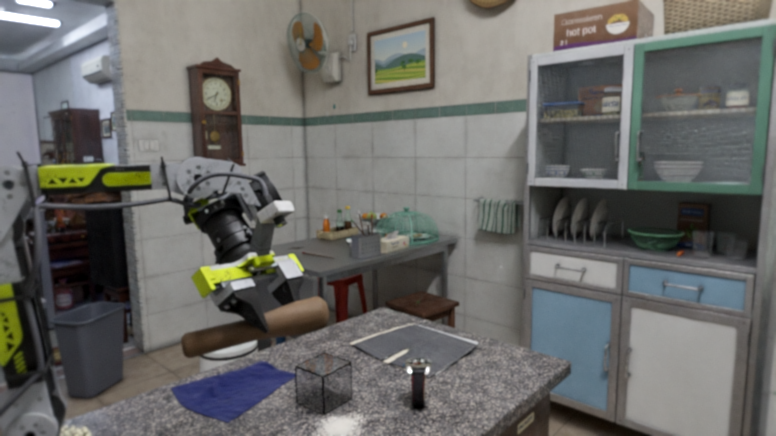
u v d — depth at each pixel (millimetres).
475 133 2904
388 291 3540
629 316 2013
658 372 1966
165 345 3289
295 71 3888
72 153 7904
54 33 7335
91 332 2564
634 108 1916
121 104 2996
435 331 1289
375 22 3350
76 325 2517
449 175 3064
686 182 1827
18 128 3366
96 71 6544
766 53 1625
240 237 670
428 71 3073
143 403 952
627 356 2000
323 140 3850
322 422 877
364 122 3521
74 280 4518
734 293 1763
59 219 4295
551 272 2231
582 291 2137
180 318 3351
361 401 949
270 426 867
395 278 3478
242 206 704
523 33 2637
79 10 6170
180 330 3357
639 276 1976
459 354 1144
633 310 2006
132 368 2972
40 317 645
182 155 3271
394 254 2621
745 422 1794
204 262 3447
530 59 2203
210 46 3357
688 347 1883
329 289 3999
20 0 5602
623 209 2372
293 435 838
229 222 681
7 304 589
